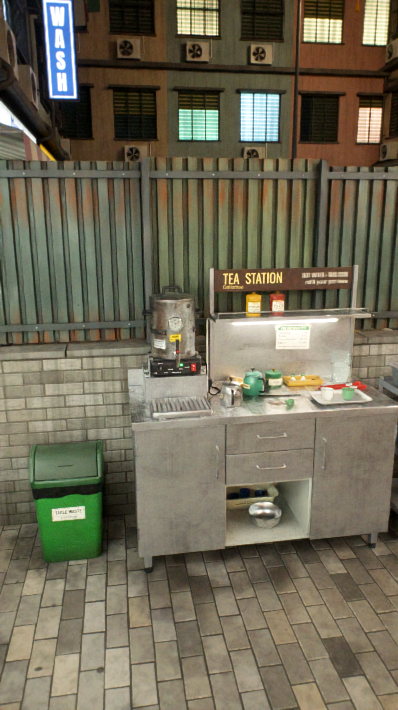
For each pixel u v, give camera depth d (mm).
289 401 2765
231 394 2632
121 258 3050
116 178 2942
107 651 2268
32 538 3087
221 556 2910
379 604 2533
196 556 2908
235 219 3101
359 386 2959
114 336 3152
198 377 2770
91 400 3112
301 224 3193
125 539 3074
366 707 1996
